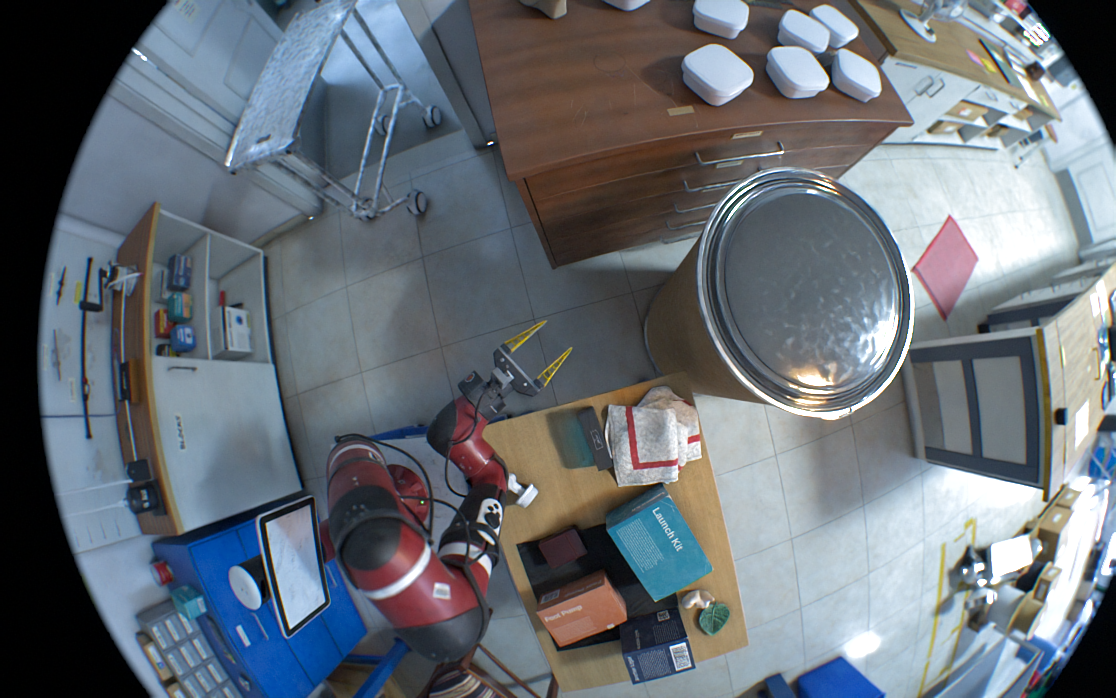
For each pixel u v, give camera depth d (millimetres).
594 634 916
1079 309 723
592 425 877
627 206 1132
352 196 1220
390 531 350
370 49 1731
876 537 1589
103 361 676
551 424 946
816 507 1601
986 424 1081
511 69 767
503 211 1667
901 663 1536
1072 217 1656
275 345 1638
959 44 802
